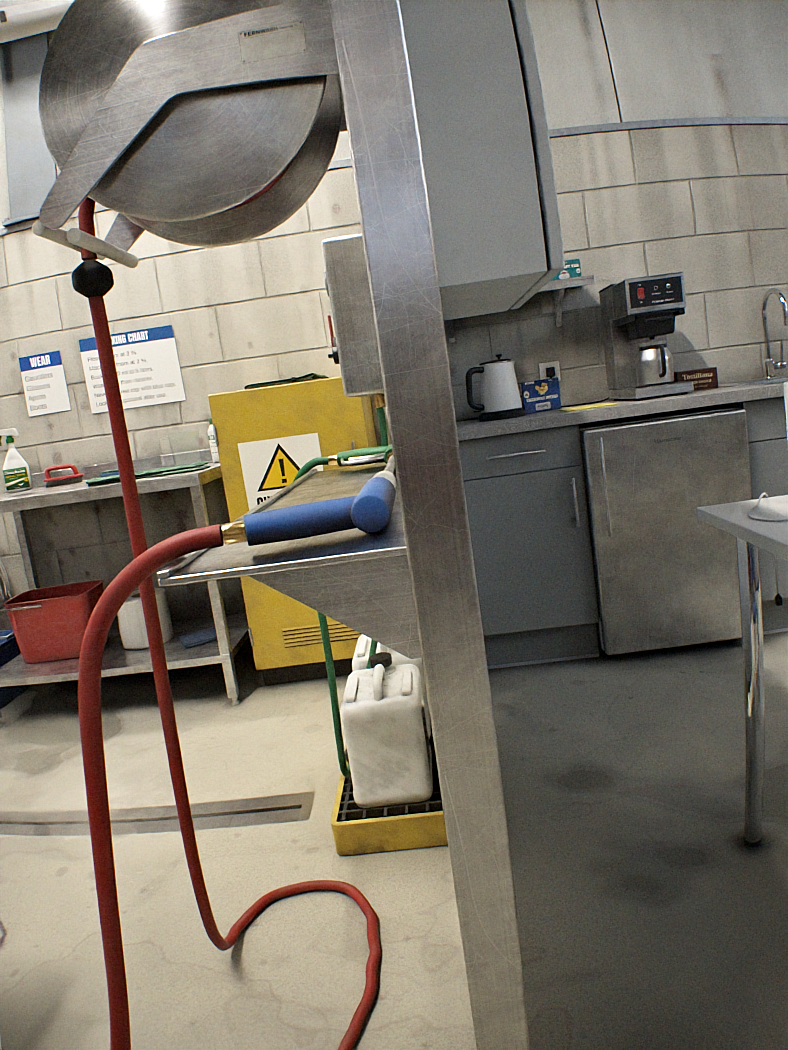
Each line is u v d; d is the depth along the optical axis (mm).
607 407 2405
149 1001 1218
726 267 2888
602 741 2012
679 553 2446
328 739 2262
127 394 3047
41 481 3104
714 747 1882
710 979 1096
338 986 1241
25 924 1463
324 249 1702
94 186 919
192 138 923
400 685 1718
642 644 2499
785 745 1817
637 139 2824
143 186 935
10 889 1604
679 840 1522
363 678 1795
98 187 936
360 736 1656
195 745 2352
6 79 2837
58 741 2513
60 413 3073
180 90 894
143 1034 1134
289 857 1678
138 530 1092
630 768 1852
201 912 1213
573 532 2488
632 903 1350
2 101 2870
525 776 1890
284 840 1751
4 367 3050
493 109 748
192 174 931
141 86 894
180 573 662
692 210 2862
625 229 2881
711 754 1851
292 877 1600
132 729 2548
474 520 2493
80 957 1350
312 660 2717
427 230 502
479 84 744
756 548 1345
